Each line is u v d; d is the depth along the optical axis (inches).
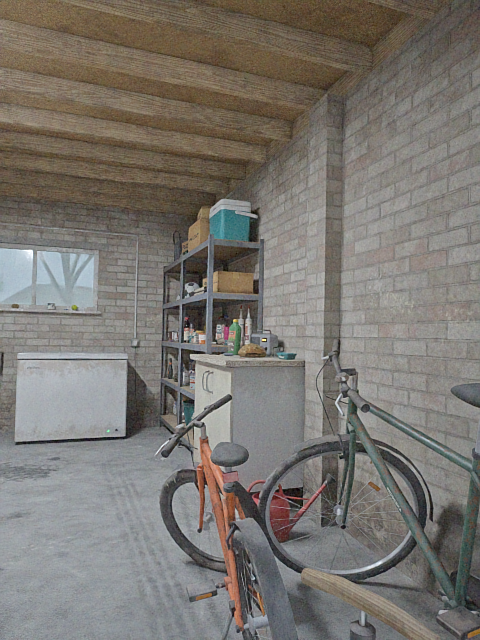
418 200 83.49
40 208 198.73
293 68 106.18
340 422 104.95
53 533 97.93
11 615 69.56
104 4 80.00
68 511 110.05
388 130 92.06
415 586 80.01
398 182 88.75
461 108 74.89
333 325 105.88
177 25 84.71
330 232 106.12
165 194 194.66
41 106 126.68
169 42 97.69
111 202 205.32
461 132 74.74
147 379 212.07
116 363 183.69
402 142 88.03
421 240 82.47
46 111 128.32
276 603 44.89
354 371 68.95
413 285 84.03
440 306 77.79
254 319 155.21
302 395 113.35
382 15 88.25
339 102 107.61
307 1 84.96
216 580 80.52
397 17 88.72
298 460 73.72
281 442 111.26
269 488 75.55
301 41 92.37
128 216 210.80
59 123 129.36
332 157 106.70
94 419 180.54
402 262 86.99
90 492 123.36
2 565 84.24
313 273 110.16
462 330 73.32
